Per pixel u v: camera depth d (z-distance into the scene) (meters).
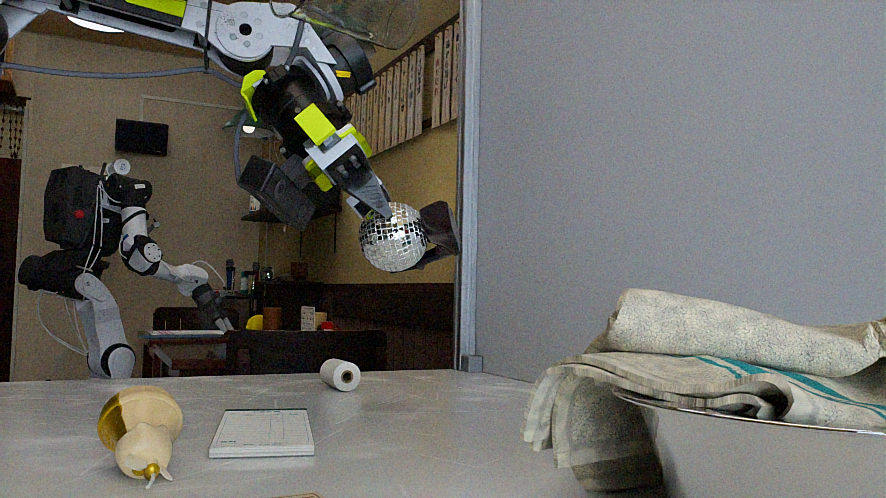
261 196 0.661
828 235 0.656
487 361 1.207
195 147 5.518
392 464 0.551
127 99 5.318
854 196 0.635
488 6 1.259
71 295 2.857
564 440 0.443
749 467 0.321
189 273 2.931
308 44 0.705
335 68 0.718
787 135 0.700
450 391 0.970
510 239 1.157
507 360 1.149
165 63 5.446
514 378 1.128
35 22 4.881
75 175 2.814
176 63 5.481
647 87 0.883
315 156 0.633
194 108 5.526
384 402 0.860
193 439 0.627
